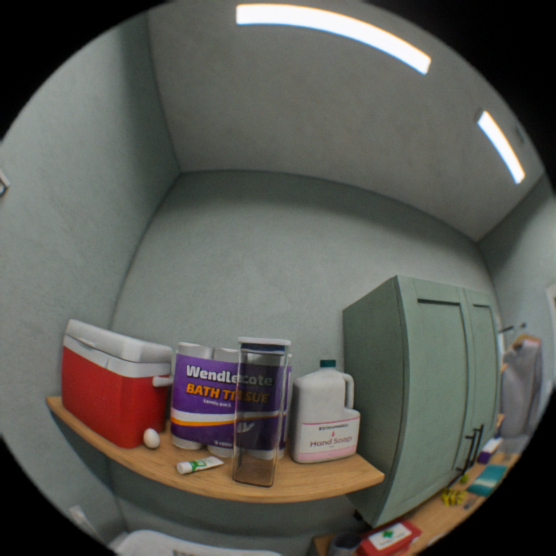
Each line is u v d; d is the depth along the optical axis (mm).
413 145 574
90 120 192
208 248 726
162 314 602
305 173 975
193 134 717
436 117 328
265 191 896
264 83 455
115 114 278
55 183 192
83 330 284
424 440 195
